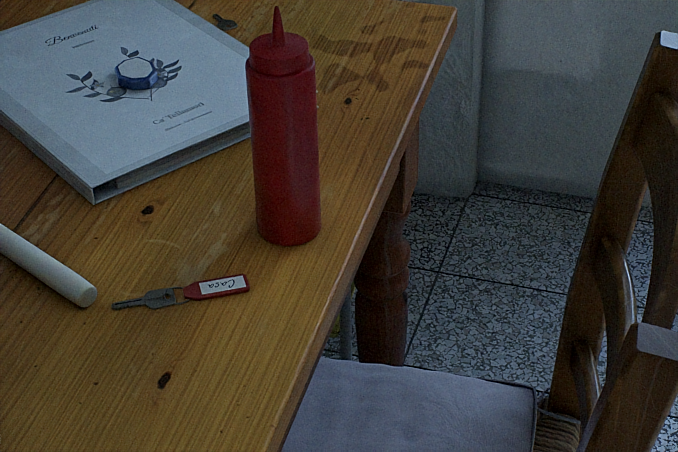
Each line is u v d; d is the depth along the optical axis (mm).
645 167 1130
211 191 1171
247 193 1167
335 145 1228
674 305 890
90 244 1111
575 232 2411
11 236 1088
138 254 1099
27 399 961
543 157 2476
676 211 969
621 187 1209
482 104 2448
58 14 1409
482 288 2285
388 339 1606
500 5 2320
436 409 1314
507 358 2139
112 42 1357
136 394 963
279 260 1089
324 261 1086
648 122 1145
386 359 1627
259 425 935
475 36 2302
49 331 1021
